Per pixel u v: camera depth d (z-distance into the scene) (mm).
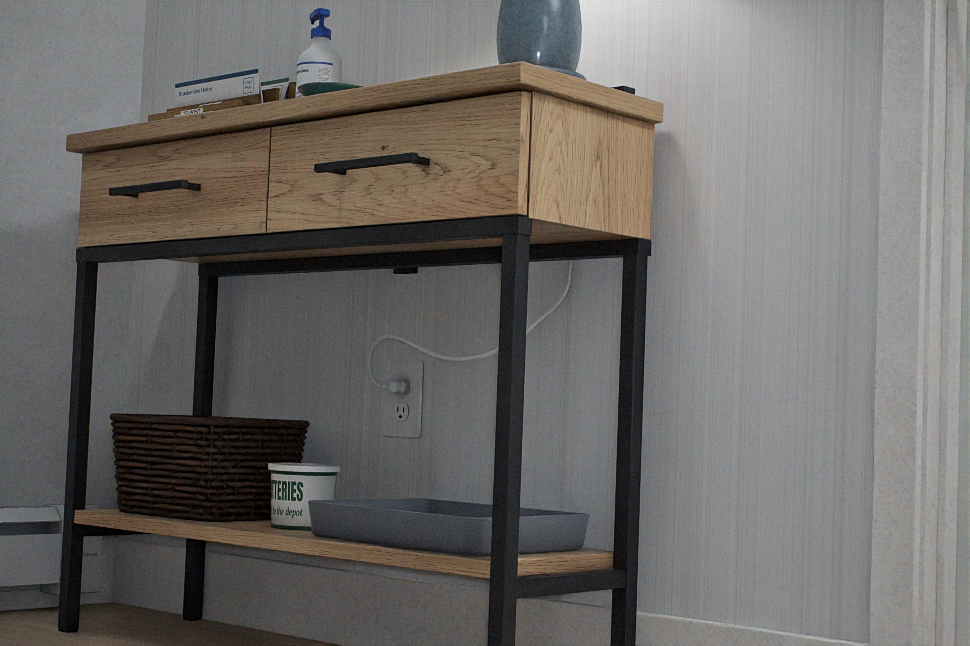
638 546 2102
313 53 2460
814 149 1986
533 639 2222
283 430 2461
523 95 1931
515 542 1910
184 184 2315
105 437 2915
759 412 2013
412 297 2453
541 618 2214
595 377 2197
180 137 2392
